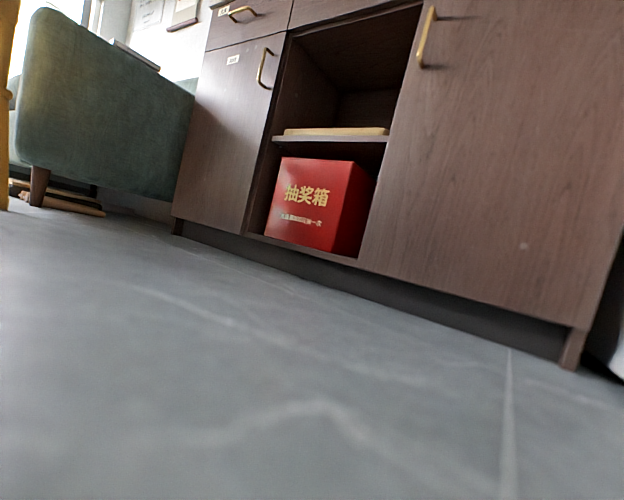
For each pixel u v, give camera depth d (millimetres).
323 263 777
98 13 2062
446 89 589
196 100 1069
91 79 917
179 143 1175
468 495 147
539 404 295
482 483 159
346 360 287
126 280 372
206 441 140
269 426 162
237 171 914
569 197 471
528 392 322
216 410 164
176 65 1791
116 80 967
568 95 484
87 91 916
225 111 971
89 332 217
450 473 160
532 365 449
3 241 416
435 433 195
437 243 575
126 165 1044
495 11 553
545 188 489
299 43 877
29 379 154
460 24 585
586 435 251
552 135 490
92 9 2056
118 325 240
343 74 978
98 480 109
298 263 822
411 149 618
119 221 1131
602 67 465
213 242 1033
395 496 135
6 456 111
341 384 234
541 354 516
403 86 639
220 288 455
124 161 1037
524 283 494
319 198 796
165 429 141
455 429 207
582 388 391
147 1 2049
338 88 1072
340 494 129
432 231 582
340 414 191
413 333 470
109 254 500
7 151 710
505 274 509
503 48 540
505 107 530
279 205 866
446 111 585
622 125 447
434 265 575
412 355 354
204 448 135
